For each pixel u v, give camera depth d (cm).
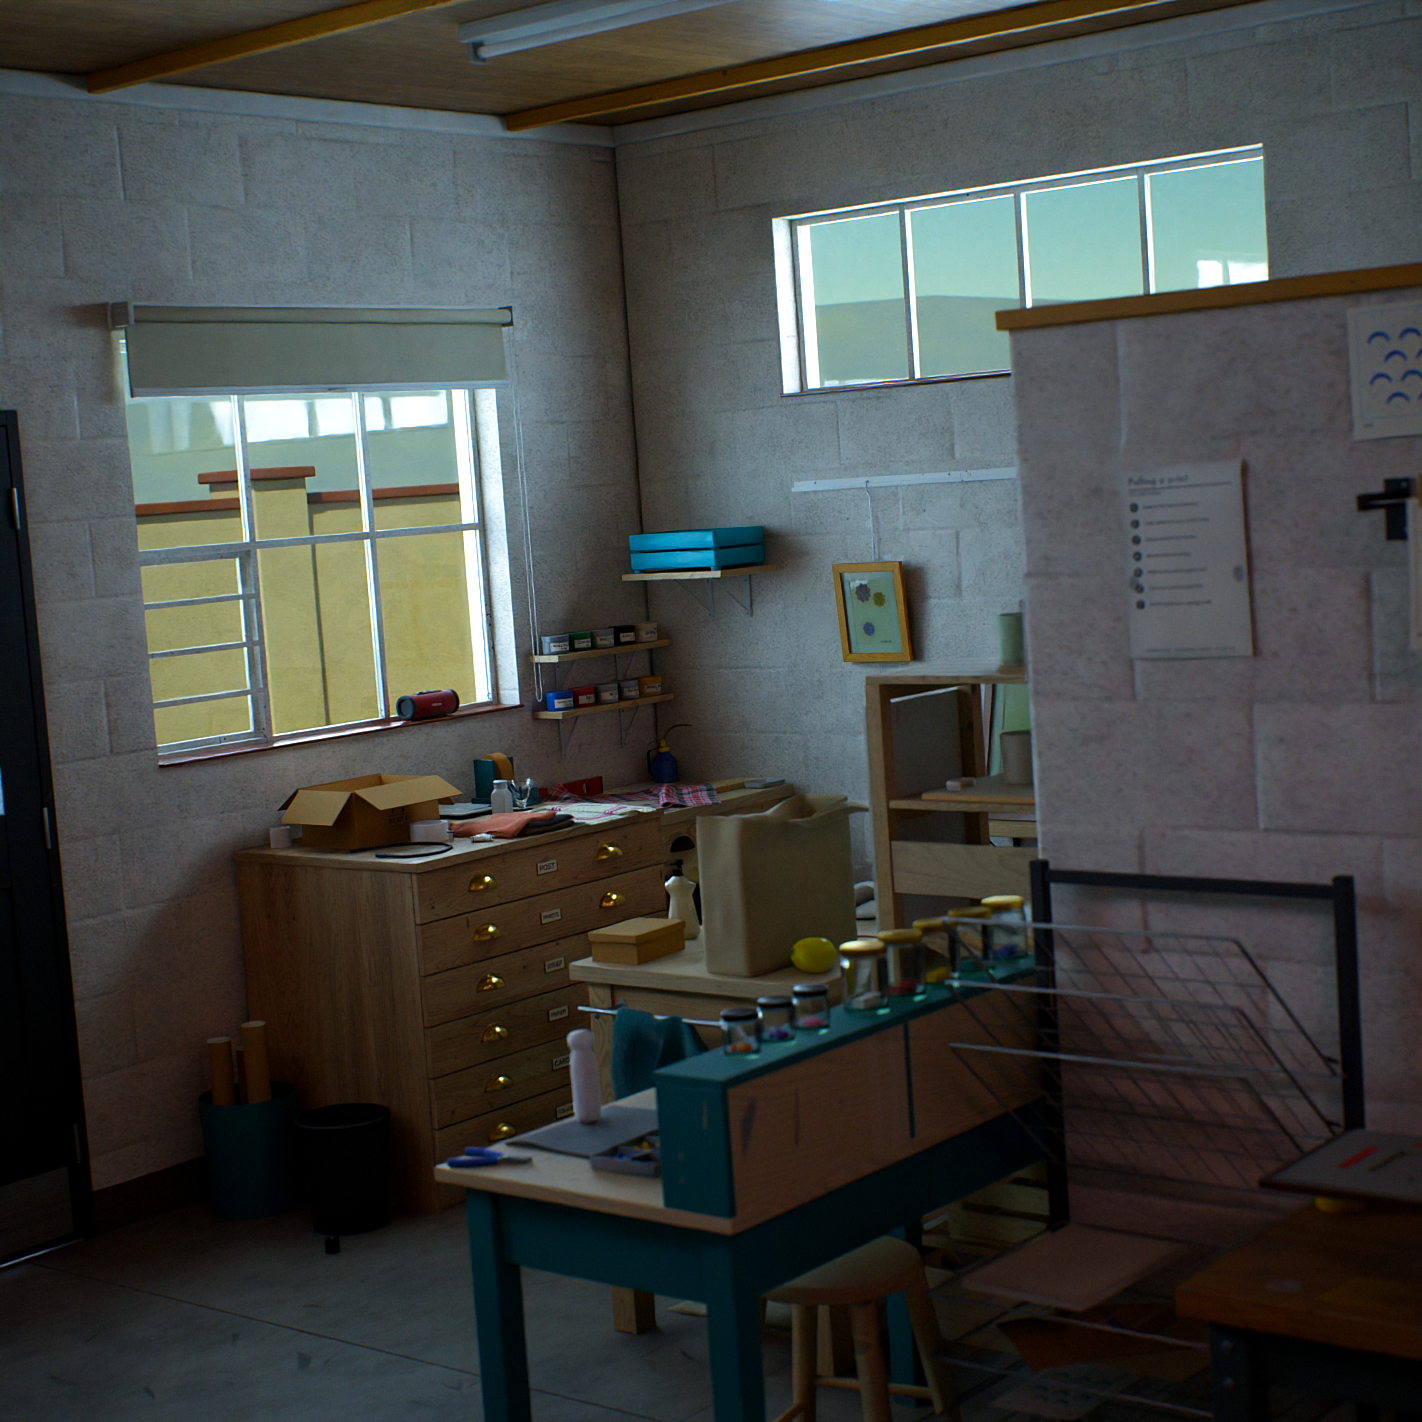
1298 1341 313.3
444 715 718.5
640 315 771.8
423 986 614.4
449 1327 536.3
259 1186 628.0
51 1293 579.4
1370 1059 369.5
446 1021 619.6
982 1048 370.3
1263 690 373.4
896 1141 378.3
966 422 699.8
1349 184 618.8
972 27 622.5
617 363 772.8
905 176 702.7
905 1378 472.9
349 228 686.1
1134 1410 403.3
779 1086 355.6
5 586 601.0
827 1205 372.8
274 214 665.3
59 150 612.0
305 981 642.6
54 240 611.0
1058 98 668.4
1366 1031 369.3
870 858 739.5
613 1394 490.1
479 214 725.4
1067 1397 375.6
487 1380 387.5
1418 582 342.2
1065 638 394.5
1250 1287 315.9
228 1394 505.2
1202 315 372.4
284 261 668.3
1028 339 392.1
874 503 723.2
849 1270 413.8
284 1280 576.9
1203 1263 391.8
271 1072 656.0
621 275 774.9
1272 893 370.3
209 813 650.2
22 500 604.3
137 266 630.4
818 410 732.1
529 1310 543.7
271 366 660.4
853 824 742.2
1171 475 378.2
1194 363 373.9
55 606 612.1
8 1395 513.6
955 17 617.9
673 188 756.9
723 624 765.1
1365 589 361.1
